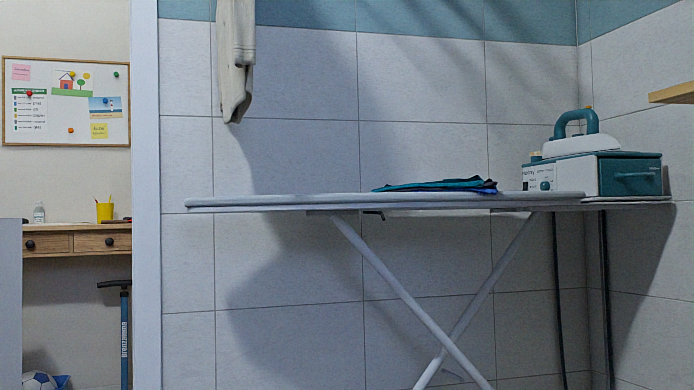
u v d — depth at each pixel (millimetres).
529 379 1846
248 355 1615
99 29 3068
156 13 1582
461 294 1798
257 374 1619
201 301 1588
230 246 1616
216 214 1610
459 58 1835
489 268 1828
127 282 2893
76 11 3042
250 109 1649
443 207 1464
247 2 1158
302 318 1661
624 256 1766
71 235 2677
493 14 1875
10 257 1841
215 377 1590
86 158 3020
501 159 1858
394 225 1749
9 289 1836
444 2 1830
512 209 1720
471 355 1796
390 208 1429
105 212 2912
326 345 1676
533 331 1858
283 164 1667
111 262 3028
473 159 1831
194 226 1593
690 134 1545
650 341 1679
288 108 1679
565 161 1625
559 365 1877
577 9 1952
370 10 1762
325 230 1691
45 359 2925
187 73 1607
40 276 2937
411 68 1789
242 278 1621
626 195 1539
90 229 2665
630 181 1544
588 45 1904
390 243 1743
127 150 3075
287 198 1333
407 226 1760
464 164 1822
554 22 1935
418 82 1793
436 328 1500
